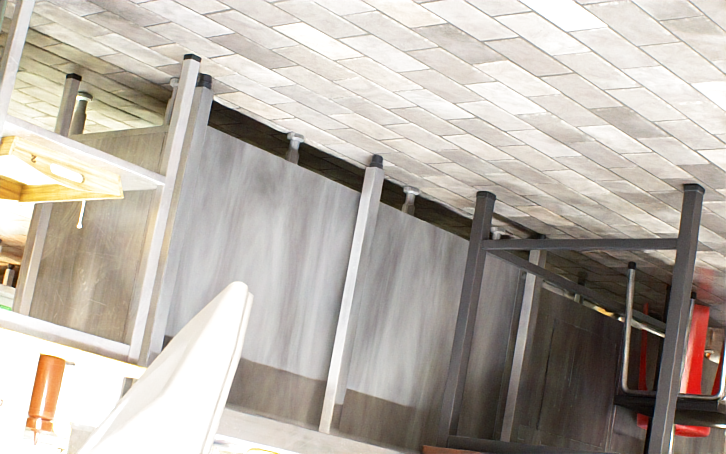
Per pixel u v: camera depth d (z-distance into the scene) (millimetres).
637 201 3808
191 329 172
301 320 3701
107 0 2990
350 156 3914
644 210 3898
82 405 3035
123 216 3433
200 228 3446
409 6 2711
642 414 4607
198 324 170
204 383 155
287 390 3661
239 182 3542
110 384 3087
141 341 3131
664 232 4092
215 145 3484
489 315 4295
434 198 4223
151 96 3687
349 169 4062
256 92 3472
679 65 2738
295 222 3687
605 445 5099
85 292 3460
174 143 3205
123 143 3518
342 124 3618
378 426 3920
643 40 2645
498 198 4070
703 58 2681
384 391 3939
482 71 3013
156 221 3167
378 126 3572
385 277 3945
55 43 3361
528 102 3151
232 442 3312
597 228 4200
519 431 4705
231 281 3520
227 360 161
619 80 2891
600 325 5072
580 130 3290
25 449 6851
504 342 4351
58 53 3443
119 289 3365
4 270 7701
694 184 3530
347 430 3828
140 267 3161
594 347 5036
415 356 4038
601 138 3310
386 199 4343
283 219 3655
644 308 5209
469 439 3813
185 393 151
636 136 3243
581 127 3261
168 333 3369
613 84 2923
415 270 4040
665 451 3404
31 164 2982
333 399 3697
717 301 4928
